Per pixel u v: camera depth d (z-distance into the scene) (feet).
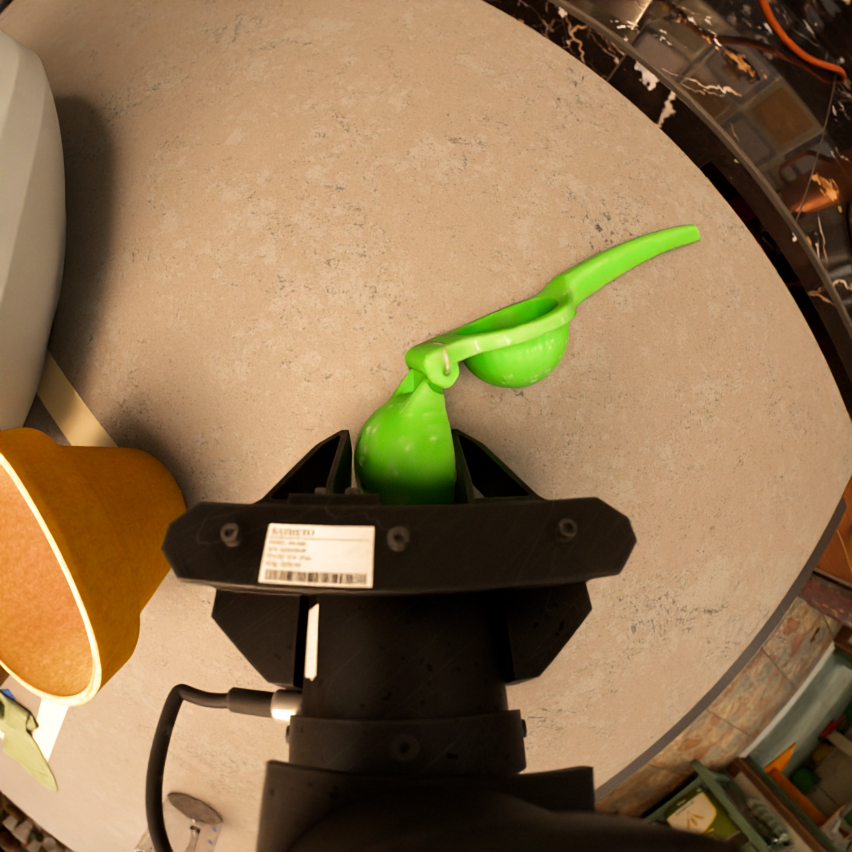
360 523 0.264
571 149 0.612
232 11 0.522
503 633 0.319
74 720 0.638
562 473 0.658
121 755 0.656
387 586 0.232
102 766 0.656
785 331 0.675
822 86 0.718
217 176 0.573
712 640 0.729
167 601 0.630
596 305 0.639
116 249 0.567
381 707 0.216
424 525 0.265
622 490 0.670
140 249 0.573
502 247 0.620
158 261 0.578
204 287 0.591
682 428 0.670
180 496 0.601
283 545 0.246
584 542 0.258
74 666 0.342
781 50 0.693
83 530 0.309
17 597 0.360
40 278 0.410
